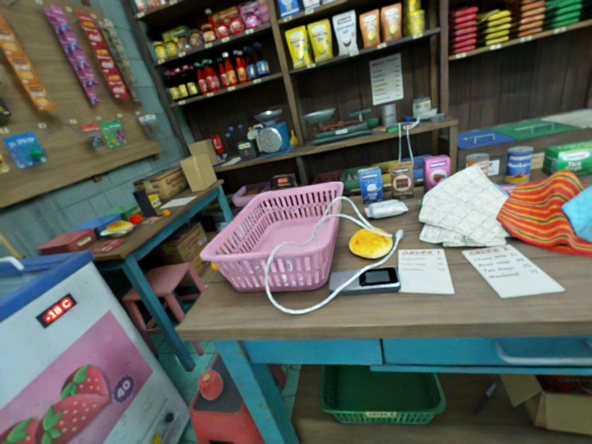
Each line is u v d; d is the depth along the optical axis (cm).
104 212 150.1
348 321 43.2
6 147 109.8
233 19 176.4
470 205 57.1
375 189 80.2
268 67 202.8
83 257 77.6
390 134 165.9
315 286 51.3
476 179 62.7
